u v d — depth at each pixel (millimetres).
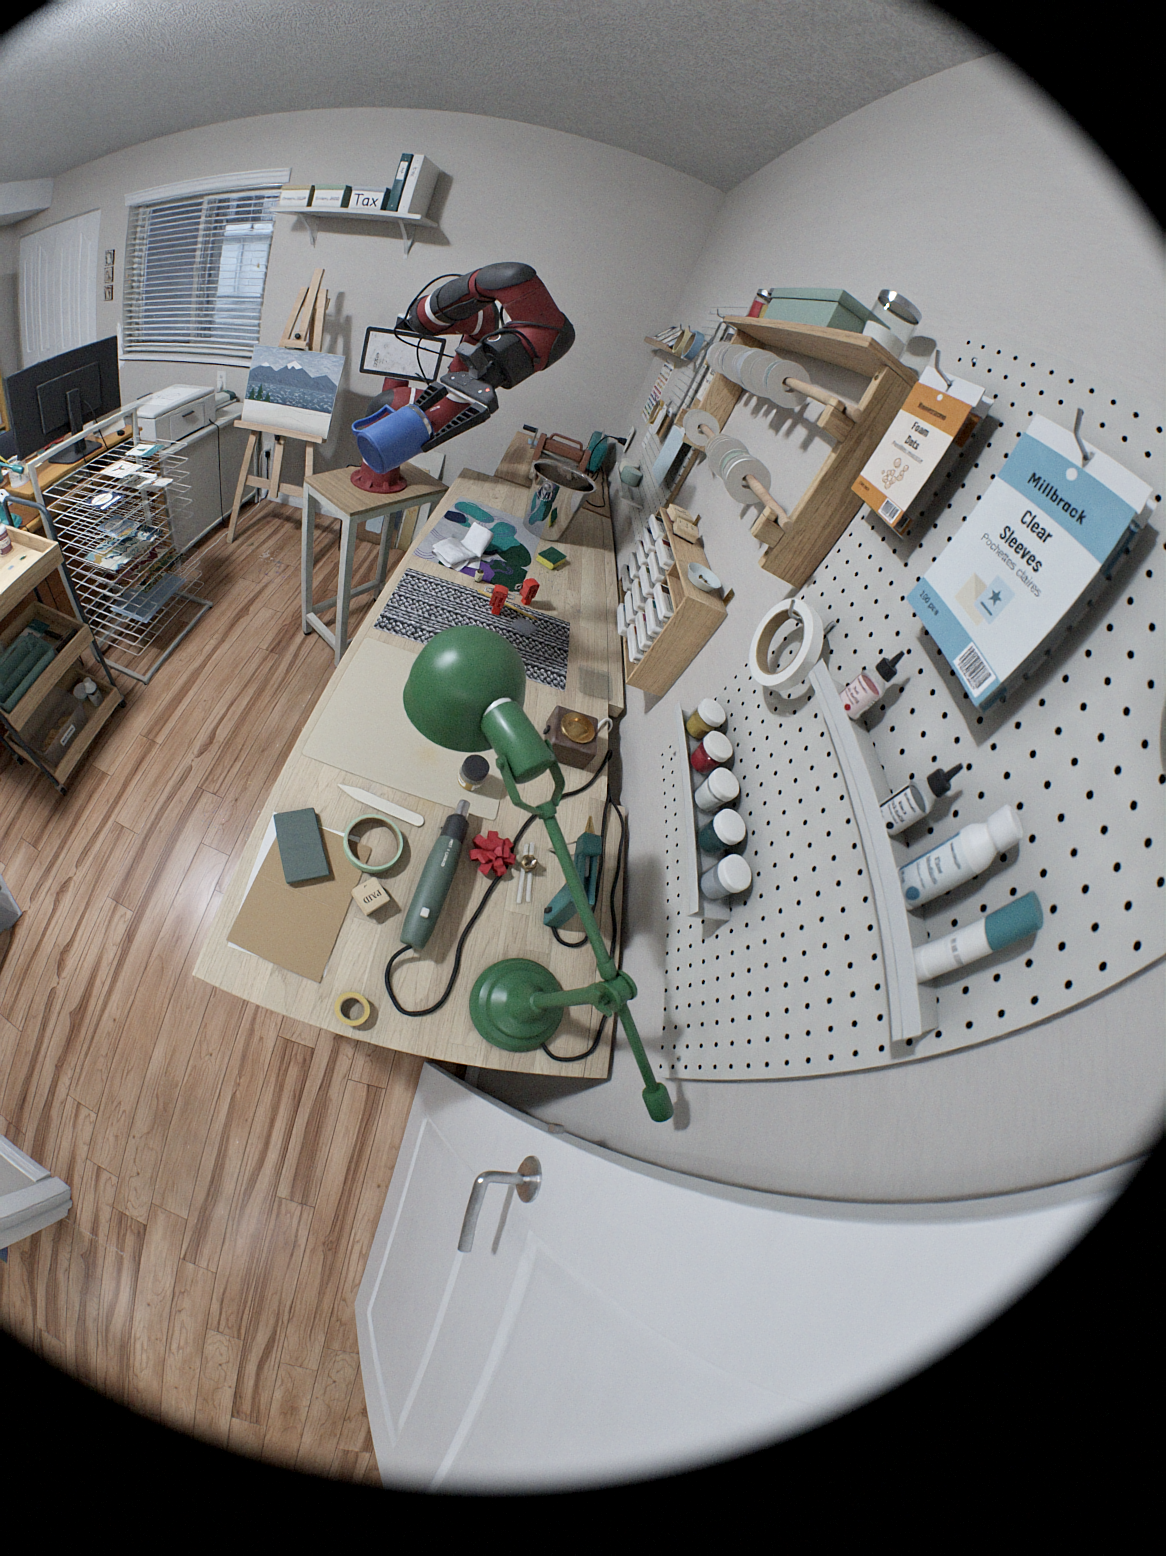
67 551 1238
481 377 660
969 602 206
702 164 869
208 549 2173
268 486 2065
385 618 960
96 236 1187
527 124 961
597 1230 186
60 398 918
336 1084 931
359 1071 978
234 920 507
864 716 335
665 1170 209
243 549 2247
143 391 2074
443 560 1147
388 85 688
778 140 487
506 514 1424
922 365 288
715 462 637
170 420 1518
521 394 1989
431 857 616
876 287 342
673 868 574
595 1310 112
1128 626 82
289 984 477
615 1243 161
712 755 517
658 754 791
